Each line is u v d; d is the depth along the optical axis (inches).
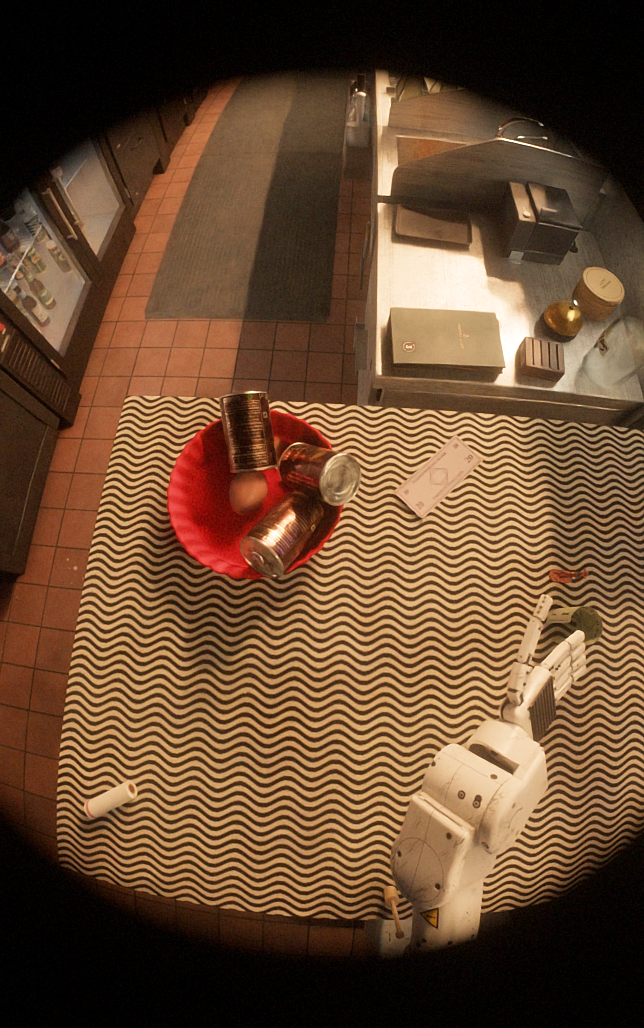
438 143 36.88
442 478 25.88
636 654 22.72
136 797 20.61
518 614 23.50
